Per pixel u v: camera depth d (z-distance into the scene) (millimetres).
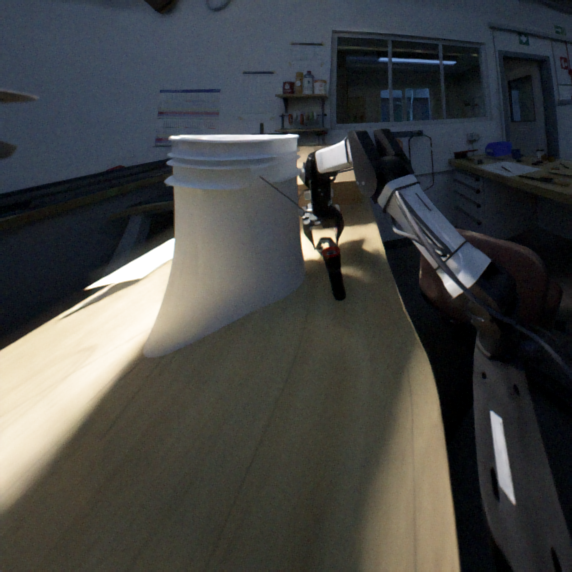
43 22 1153
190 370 217
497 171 1449
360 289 390
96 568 164
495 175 1387
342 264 484
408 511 144
